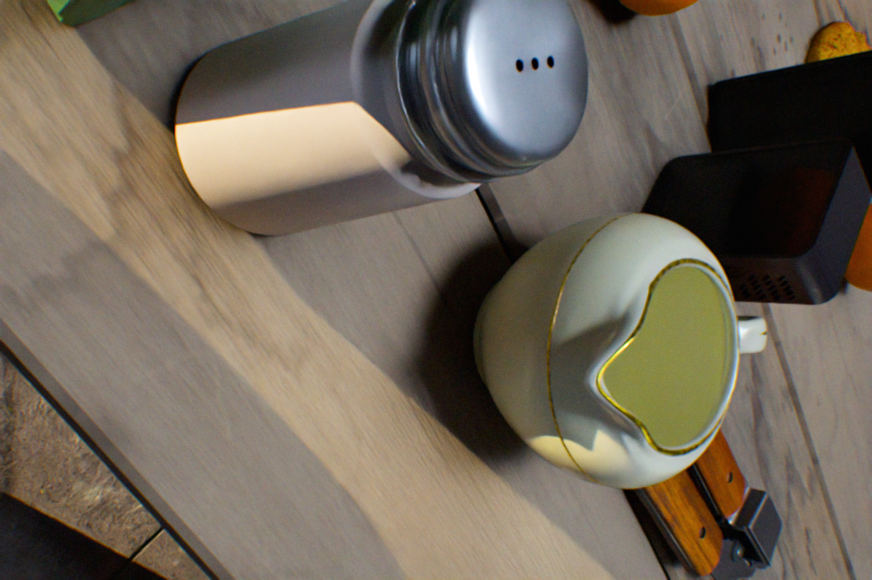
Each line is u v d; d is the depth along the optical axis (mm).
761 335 269
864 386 533
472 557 278
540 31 130
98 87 185
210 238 205
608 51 319
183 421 203
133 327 193
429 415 261
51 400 197
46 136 177
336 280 233
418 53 126
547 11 131
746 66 399
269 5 214
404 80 130
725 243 295
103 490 935
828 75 330
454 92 122
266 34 172
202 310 205
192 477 205
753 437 423
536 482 301
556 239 236
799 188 289
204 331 205
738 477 376
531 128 130
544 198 296
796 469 463
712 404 259
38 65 176
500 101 124
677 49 354
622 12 324
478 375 276
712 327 268
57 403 189
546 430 223
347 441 239
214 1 203
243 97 165
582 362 209
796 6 435
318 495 232
